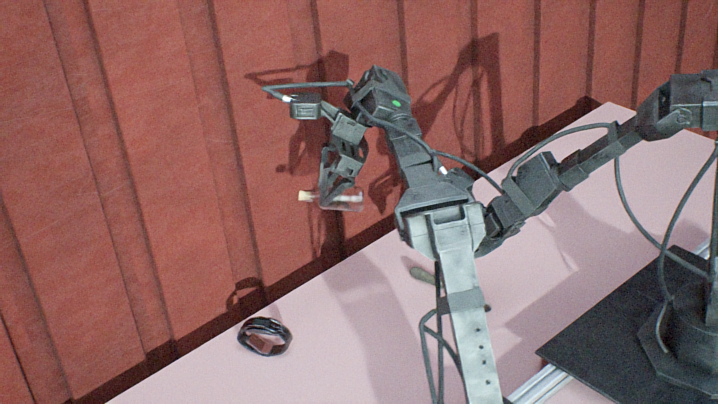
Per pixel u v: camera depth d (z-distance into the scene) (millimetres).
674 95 1218
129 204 1515
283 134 1657
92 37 1362
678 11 2453
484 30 1922
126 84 1407
